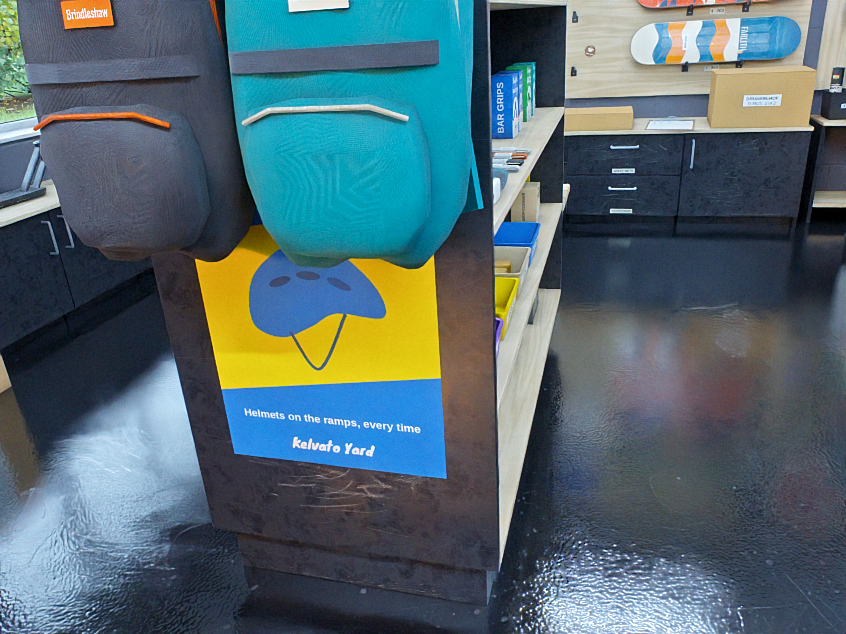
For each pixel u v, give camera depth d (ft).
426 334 3.561
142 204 2.811
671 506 5.124
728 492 5.230
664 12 11.369
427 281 3.436
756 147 10.690
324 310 3.670
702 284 9.110
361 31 2.420
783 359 7.092
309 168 2.550
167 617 4.444
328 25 2.429
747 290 8.828
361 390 3.817
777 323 7.882
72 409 7.054
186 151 2.750
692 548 4.717
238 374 4.009
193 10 2.595
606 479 5.466
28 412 7.054
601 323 8.179
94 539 5.186
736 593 4.336
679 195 11.314
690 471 5.493
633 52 11.647
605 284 9.327
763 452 5.663
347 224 2.602
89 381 7.614
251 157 2.622
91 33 2.687
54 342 8.675
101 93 2.782
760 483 5.304
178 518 5.352
